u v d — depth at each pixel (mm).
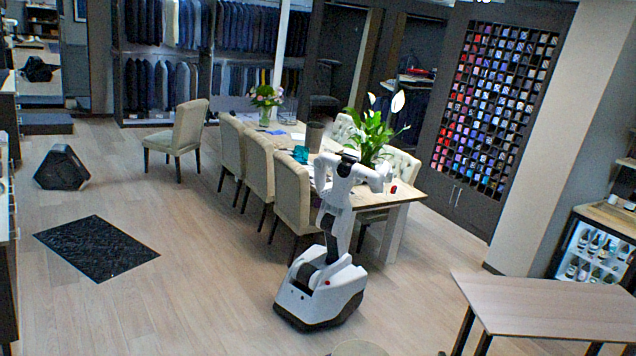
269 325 3255
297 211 3798
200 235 4258
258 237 4389
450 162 5325
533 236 4030
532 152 3963
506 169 4702
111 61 6822
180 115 4882
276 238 4424
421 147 5728
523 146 4503
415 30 9309
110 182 5010
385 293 3845
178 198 4900
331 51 9078
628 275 3669
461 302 3893
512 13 4470
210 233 4322
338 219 3122
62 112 6752
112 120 7032
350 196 3763
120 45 6245
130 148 6050
